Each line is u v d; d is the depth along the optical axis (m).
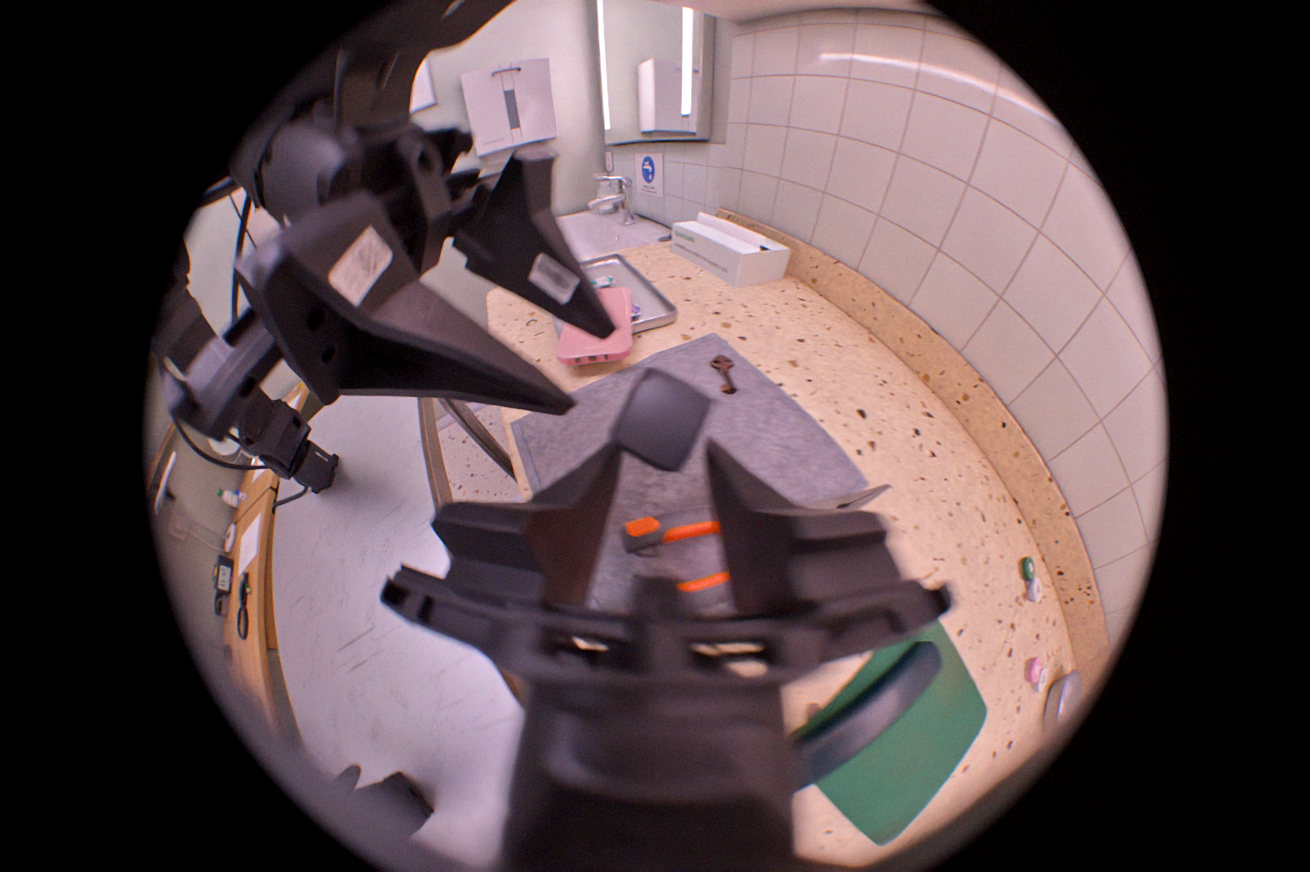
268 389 0.468
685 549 0.184
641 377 0.091
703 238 0.380
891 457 0.222
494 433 1.303
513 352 0.065
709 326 0.325
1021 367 0.141
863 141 0.172
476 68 0.246
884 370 0.293
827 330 0.333
